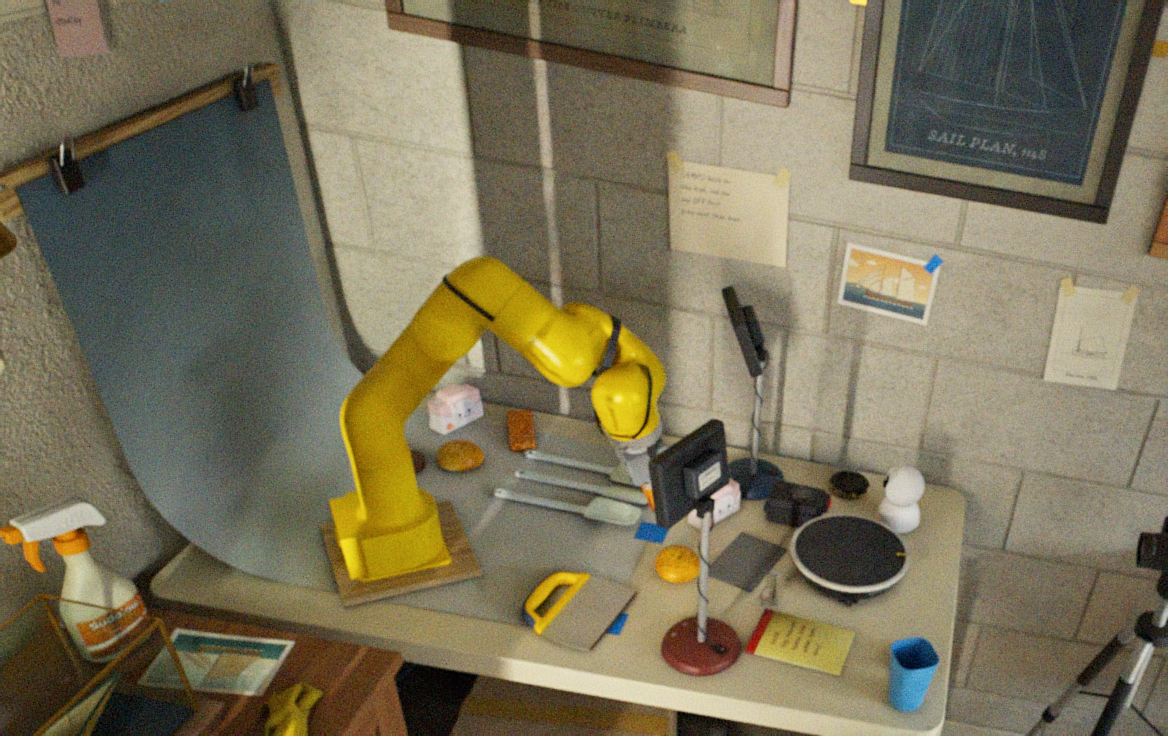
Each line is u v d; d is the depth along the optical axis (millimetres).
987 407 1894
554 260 1797
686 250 1757
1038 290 1744
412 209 1764
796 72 1565
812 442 1983
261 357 1659
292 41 1610
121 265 1347
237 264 1566
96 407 1383
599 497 1773
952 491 1983
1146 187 1620
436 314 1319
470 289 1292
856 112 1576
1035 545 2080
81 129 1281
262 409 1667
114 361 1363
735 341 1860
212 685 1311
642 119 1632
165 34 1385
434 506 1582
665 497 1317
